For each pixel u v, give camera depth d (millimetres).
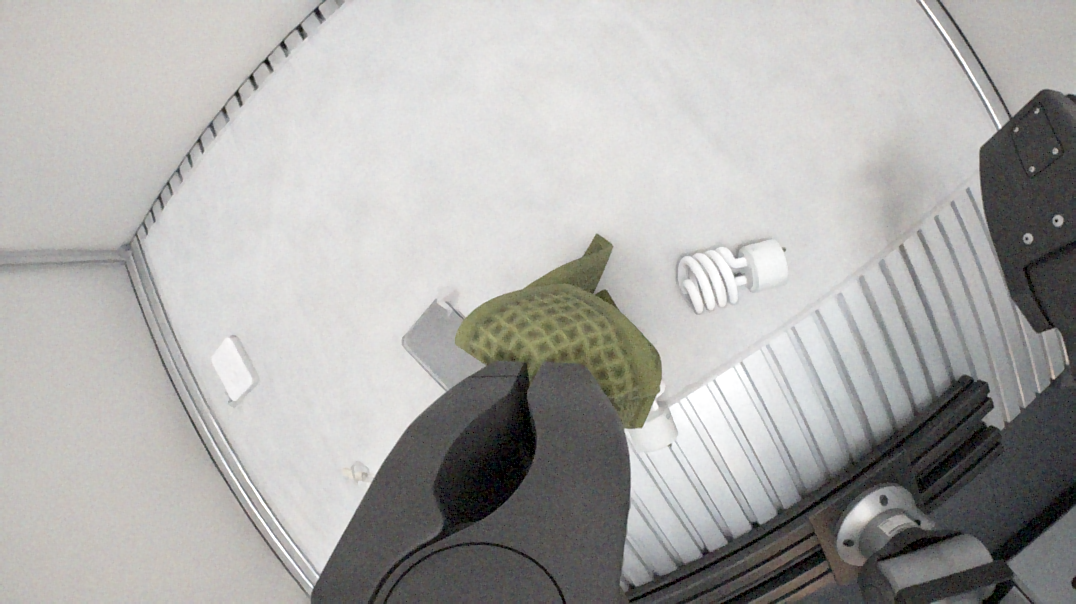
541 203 409
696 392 403
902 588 220
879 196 346
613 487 89
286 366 483
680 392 404
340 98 434
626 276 402
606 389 170
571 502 87
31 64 215
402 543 80
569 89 392
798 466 390
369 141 433
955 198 327
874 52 326
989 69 291
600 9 376
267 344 485
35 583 225
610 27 377
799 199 364
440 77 412
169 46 326
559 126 398
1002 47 260
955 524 1025
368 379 462
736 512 407
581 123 394
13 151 257
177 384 535
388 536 81
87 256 456
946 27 301
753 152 368
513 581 71
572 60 388
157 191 498
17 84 216
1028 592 159
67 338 392
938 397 351
